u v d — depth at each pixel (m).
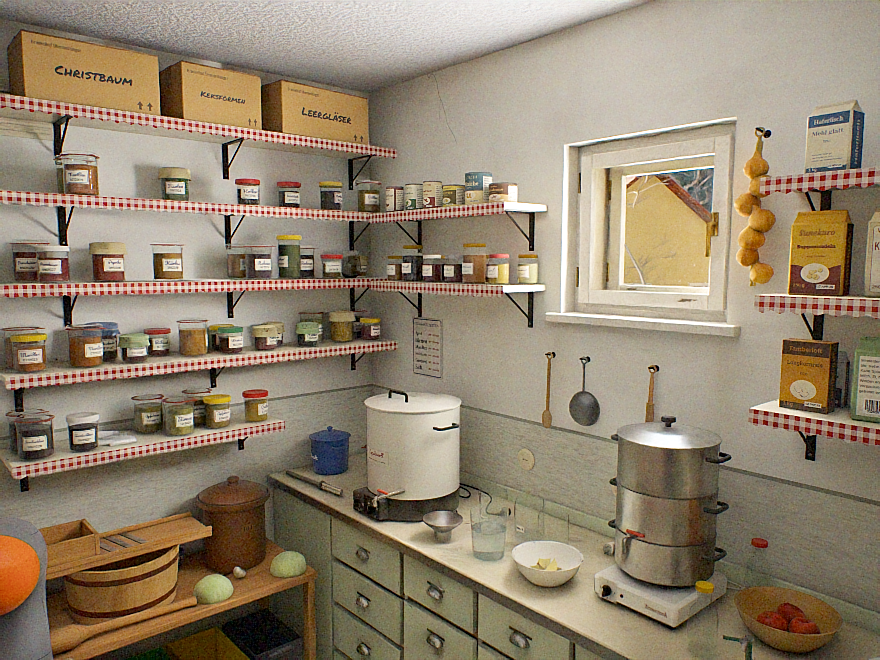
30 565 1.269
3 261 2.234
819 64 1.695
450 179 2.750
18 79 2.074
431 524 2.195
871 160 1.625
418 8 2.084
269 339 2.641
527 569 1.890
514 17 2.159
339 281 2.796
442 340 2.853
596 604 1.817
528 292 2.469
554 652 1.784
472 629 2.026
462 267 2.464
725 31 1.867
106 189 2.422
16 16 2.154
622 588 1.776
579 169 2.359
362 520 2.407
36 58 2.037
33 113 2.140
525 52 2.407
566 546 2.026
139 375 2.298
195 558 2.692
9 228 2.237
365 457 3.187
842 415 1.585
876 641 1.640
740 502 1.927
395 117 2.991
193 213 2.375
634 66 2.085
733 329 1.869
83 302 2.403
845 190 1.671
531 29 2.270
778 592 1.749
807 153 1.582
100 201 2.174
